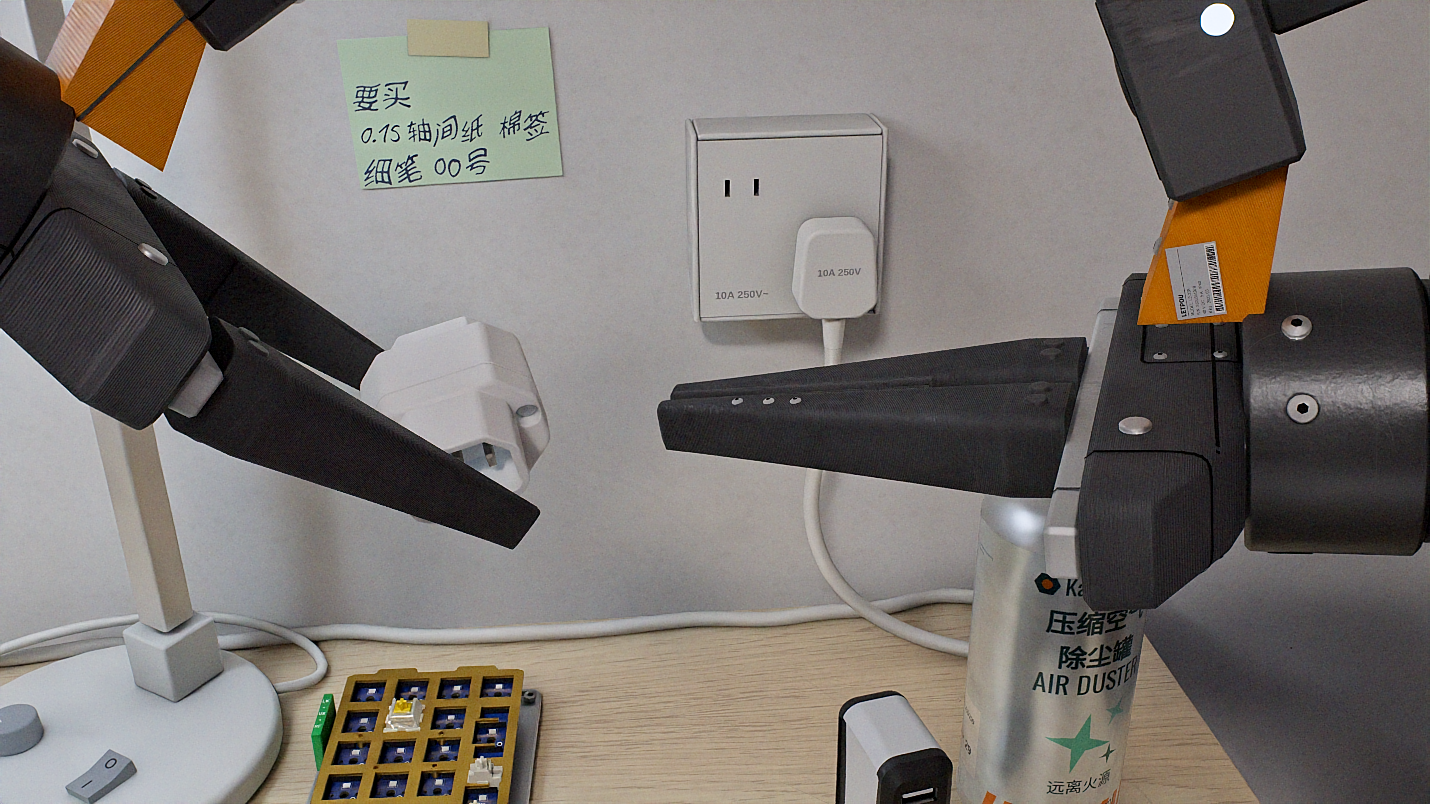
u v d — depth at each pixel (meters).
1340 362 0.227
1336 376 0.227
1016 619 0.484
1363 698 0.761
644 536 0.669
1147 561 0.213
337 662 0.636
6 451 0.616
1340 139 0.614
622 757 0.570
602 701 0.606
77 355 0.219
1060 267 0.628
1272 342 0.233
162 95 0.246
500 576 0.671
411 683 0.588
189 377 0.226
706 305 0.584
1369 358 0.226
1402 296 0.231
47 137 0.231
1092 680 0.486
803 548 0.681
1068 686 0.486
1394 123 0.614
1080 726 0.494
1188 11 0.211
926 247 0.617
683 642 0.649
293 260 0.591
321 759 0.553
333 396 0.251
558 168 0.584
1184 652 0.734
